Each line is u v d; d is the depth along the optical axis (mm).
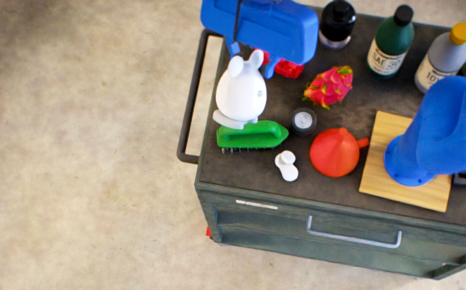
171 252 2081
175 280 2063
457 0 2269
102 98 2187
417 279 2010
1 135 2158
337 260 1901
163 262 2075
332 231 1647
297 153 1311
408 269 1897
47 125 2166
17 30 2236
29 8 2253
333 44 1325
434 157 981
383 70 1299
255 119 991
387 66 1280
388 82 1343
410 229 1333
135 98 2188
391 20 1179
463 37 1139
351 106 1332
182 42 2231
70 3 2258
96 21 2245
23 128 2164
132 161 2143
